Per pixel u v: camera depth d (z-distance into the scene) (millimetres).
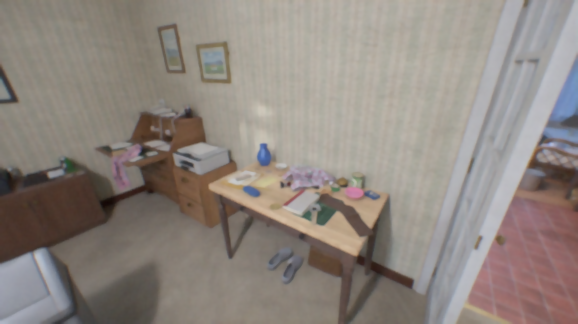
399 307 1539
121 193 2791
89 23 2238
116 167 2159
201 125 2479
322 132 1663
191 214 2385
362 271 1812
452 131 1200
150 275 1791
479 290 1651
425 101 1224
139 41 2613
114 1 2356
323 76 1512
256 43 1733
